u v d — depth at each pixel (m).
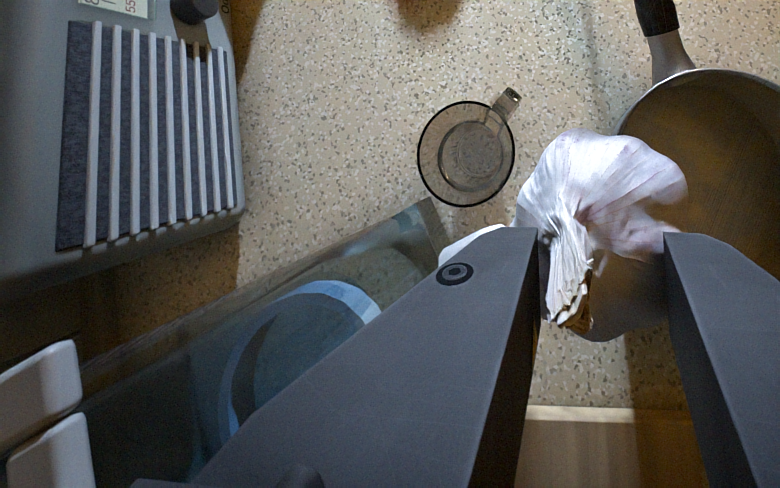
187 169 0.261
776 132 0.281
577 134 0.126
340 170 0.312
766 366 0.061
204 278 0.297
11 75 0.200
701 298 0.076
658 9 0.258
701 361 0.068
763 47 0.311
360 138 0.318
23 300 0.262
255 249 0.300
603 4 0.333
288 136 0.323
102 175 0.215
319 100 0.330
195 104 0.284
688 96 0.302
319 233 0.300
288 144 0.321
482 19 0.338
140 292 0.298
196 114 0.281
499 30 0.334
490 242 0.100
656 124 0.298
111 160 0.221
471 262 0.092
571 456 0.240
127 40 0.252
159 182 0.243
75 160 0.206
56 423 0.073
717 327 0.069
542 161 0.123
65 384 0.075
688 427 0.239
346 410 0.056
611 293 0.100
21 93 0.198
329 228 0.300
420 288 0.083
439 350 0.066
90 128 0.216
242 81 0.340
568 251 0.088
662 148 0.293
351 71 0.335
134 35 0.255
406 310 0.076
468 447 0.050
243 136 0.326
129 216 0.222
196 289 0.296
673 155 0.291
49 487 0.069
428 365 0.063
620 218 0.105
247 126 0.328
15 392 0.074
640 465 0.236
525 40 0.330
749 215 0.276
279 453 0.051
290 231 0.302
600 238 0.103
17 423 0.072
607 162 0.113
